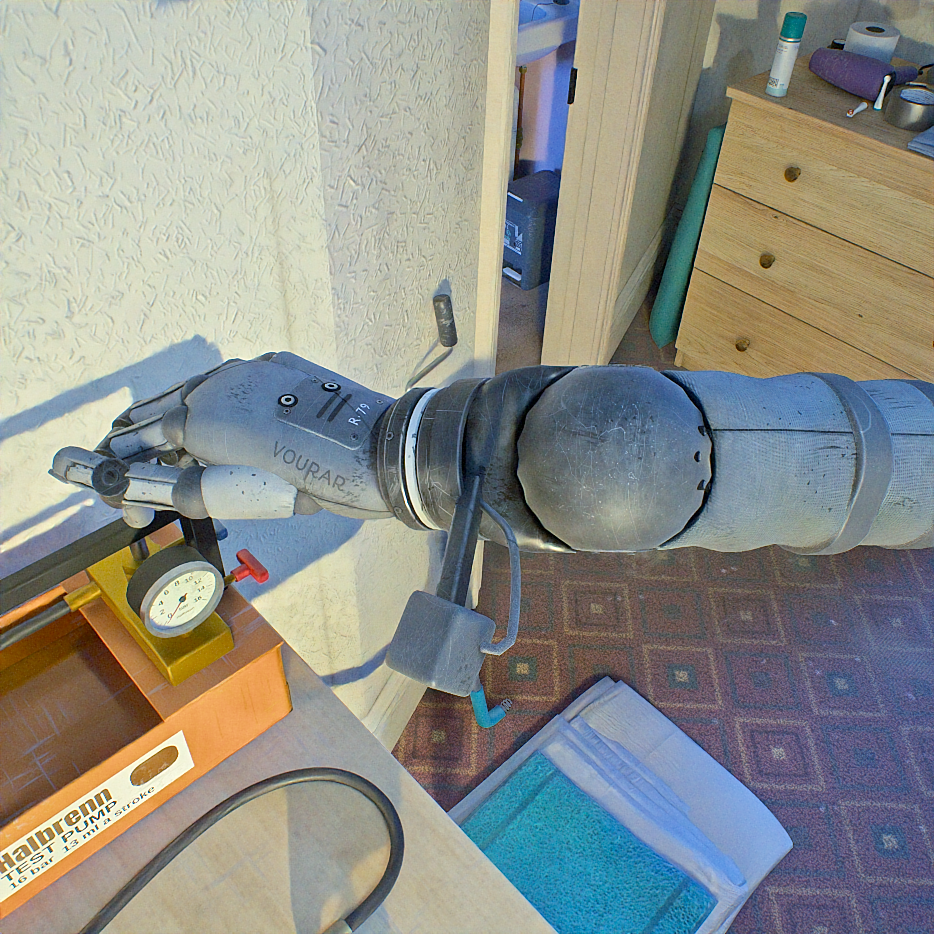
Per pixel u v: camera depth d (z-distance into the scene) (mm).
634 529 318
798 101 2052
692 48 2497
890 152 1899
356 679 1497
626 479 309
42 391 813
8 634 773
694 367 2636
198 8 729
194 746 791
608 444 310
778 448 329
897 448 347
